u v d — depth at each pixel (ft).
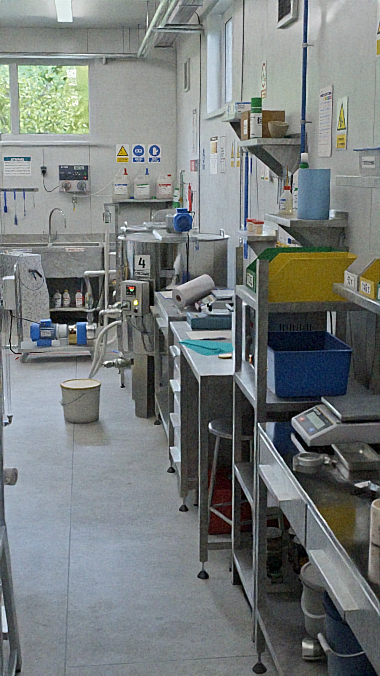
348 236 11.893
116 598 11.945
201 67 26.102
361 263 9.289
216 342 14.219
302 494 7.768
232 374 12.042
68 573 12.680
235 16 20.196
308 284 10.229
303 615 9.872
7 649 10.683
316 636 9.380
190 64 28.719
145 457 17.751
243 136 15.420
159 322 17.200
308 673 8.741
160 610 11.621
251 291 11.093
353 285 8.965
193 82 28.047
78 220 33.613
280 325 12.042
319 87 13.185
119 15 29.655
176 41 32.778
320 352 10.468
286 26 15.214
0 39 32.149
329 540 6.918
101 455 17.876
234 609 11.646
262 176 17.096
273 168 15.567
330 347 11.438
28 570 12.777
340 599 6.310
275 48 16.112
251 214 18.773
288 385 10.526
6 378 24.408
